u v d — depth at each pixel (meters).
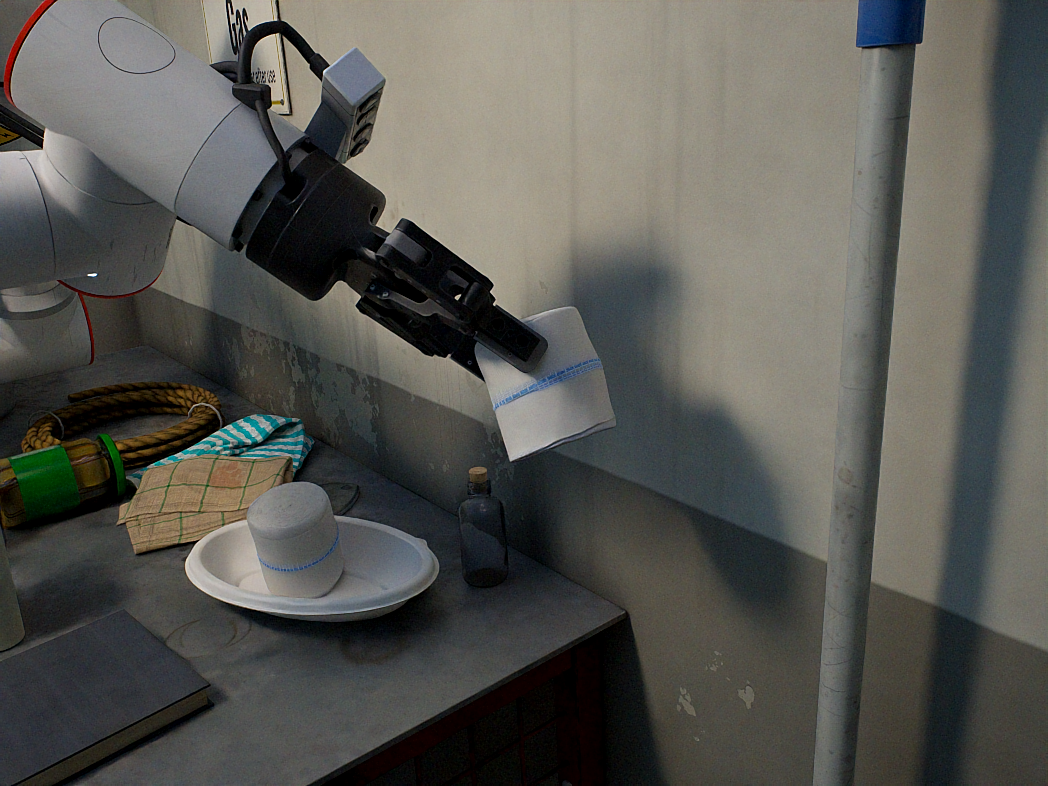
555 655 0.674
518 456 0.511
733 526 0.608
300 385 1.117
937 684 0.515
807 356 0.530
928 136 0.444
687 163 0.564
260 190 0.480
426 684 0.641
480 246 0.755
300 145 0.504
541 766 0.884
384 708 0.618
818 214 0.501
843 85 0.472
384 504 0.925
